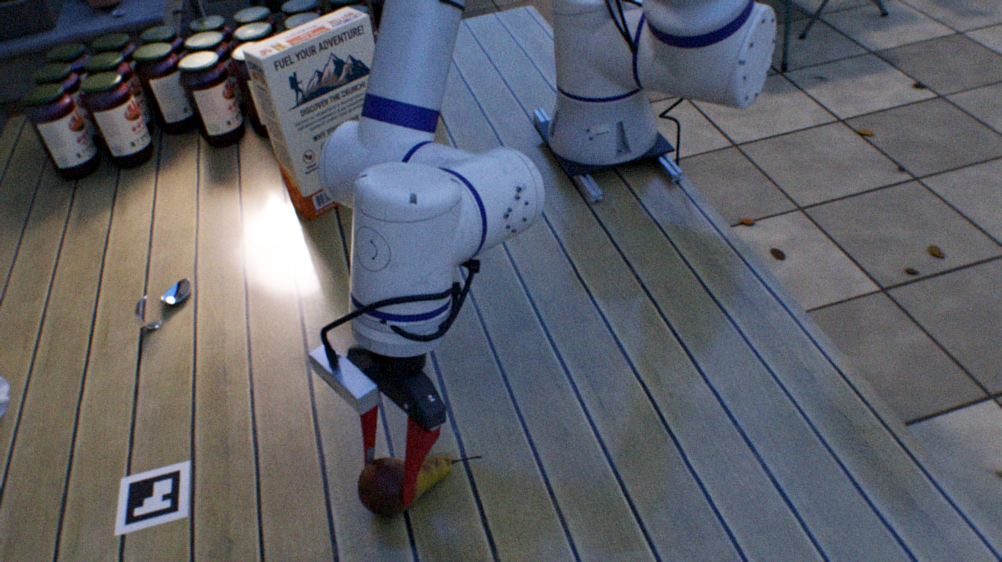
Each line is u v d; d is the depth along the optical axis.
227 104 1.597
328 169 0.903
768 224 2.404
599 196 1.357
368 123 0.878
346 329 1.185
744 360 1.058
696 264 1.216
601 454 0.967
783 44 3.070
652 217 1.317
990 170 2.497
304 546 0.911
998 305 2.051
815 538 0.854
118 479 1.012
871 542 0.843
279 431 1.047
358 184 0.725
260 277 1.302
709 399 1.014
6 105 2.275
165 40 1.679
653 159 1.436
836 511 0.875
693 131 2.852
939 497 0.875
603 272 1.224
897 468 0.908
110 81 1.527
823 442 0.946
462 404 1.050
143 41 1.678
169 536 0.940
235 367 1.147
